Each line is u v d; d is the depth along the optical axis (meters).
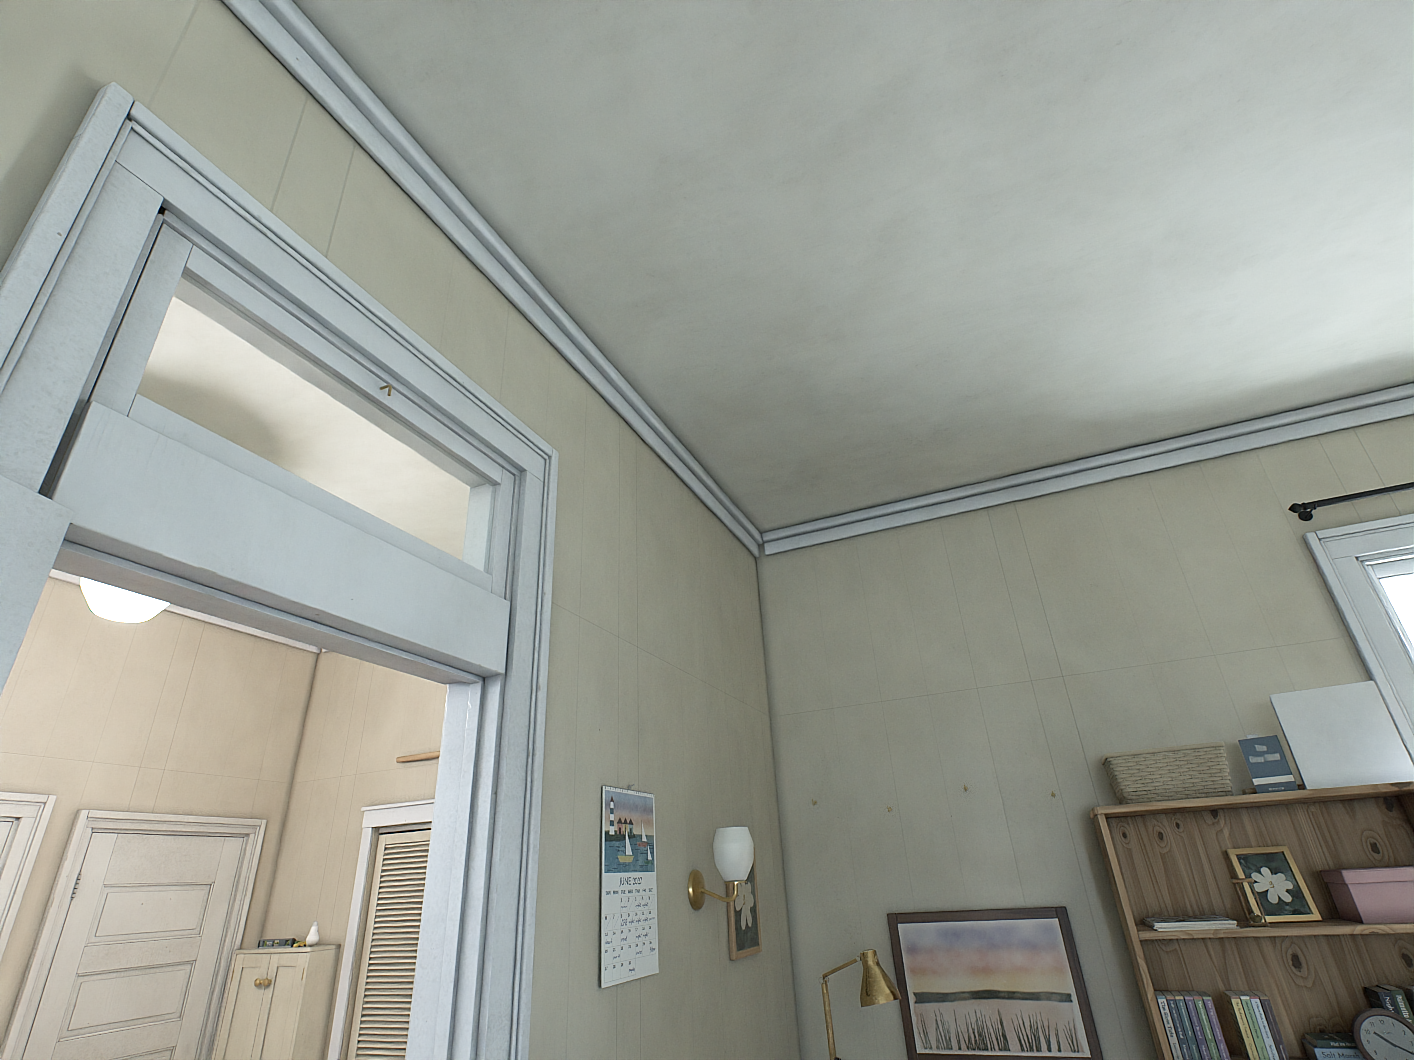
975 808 2.708
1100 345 2.371
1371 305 2.264
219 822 3.699
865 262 1.996
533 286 1.957
